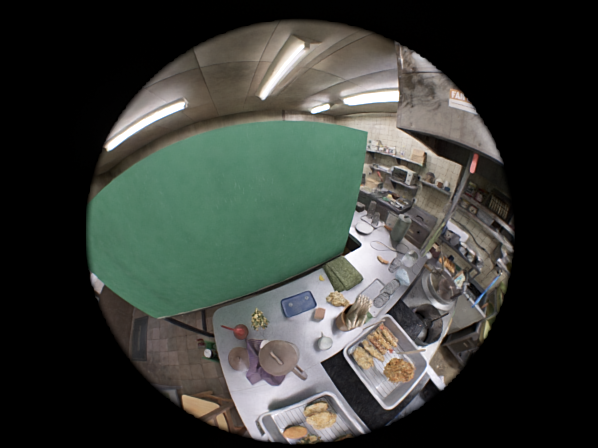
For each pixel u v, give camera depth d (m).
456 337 0.471
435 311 0.541
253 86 0.789
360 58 0.317
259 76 0.613
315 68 0.541
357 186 0.612
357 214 1.212
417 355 0.260
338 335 0.444
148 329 0.747
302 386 0.272
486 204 0.355
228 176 0.329
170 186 0.246
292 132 0.333
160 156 0.185
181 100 0.512
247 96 1.017
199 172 0.278
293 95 1.192
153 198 0.227
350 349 0.394
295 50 0.294
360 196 2.280
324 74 0.633
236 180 0.348
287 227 0.557
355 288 0.626
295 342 0.432
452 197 0.793
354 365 0.337
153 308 0.396
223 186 0.339
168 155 0.198
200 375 0.584
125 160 0.789
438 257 1.038
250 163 0.338
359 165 0.533
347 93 1.014
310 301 0.589
